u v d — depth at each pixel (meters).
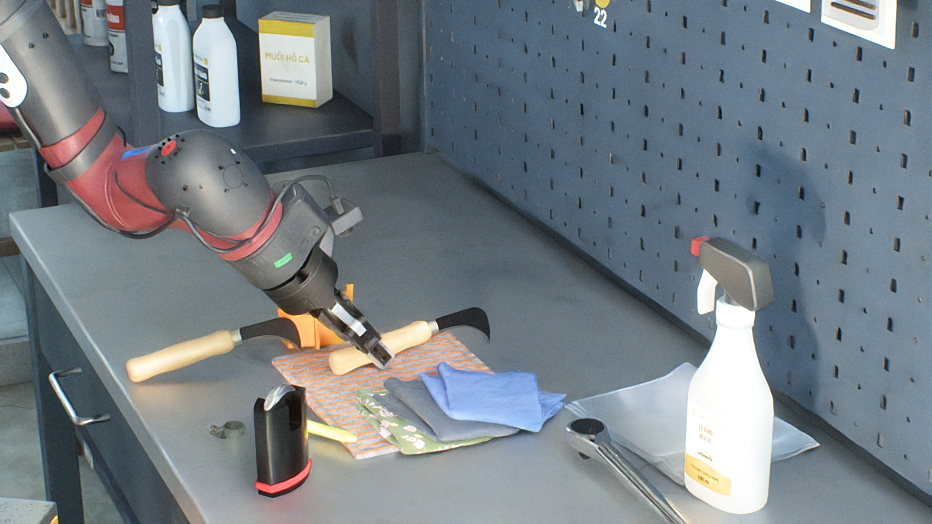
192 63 2.944
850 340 1.750
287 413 1.700
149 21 2.611
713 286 1.672
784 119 1.793
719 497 1.685
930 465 1.664
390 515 1.687
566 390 1.931
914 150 1.611
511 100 2.374
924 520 1.670
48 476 2.563
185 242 2.347
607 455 1.728
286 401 1.726
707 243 1.644
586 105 2.180
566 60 2.209
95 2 3.311
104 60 3.248
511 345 2.040
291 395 1.722
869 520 1.671
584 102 2.183
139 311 2.139
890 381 1.700
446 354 2.009
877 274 1.692
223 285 2.211
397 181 2.562
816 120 1.742
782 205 1.821
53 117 1.800
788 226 1.817
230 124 2.874
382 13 2.758
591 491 1.726
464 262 2.274
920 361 1.653
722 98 1.893
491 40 2.401
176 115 2.934
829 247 1.757
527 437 1.831
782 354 1.866
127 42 2.631
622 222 2.143
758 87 1.826
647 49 2.021
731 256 1.620
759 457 1.665
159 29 2.906
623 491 1.726
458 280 2.219
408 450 1.786
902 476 1.814
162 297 2.178
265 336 1.996
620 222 2.148
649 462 1.778
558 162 2.275
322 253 1.876
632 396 1.904
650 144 2.050
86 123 1.822
